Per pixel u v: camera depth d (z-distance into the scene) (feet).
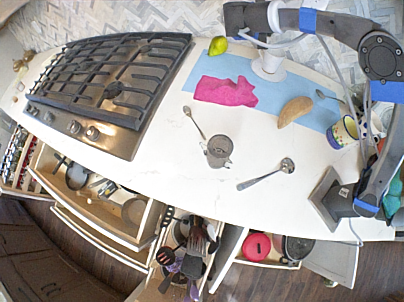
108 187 2.317
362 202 0.605
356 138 1.003
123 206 2.103
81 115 1.329
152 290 1.244
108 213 2.176
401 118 0.267
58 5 1.088
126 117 1.131
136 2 1.332
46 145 2.168
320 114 1.357
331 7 0.757
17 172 1.638
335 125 1.130
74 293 1.696
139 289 1.220
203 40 1.756
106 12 1.461
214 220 1.823
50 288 1.304
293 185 1.117
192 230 1.742
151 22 1.653
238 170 1.164
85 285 2.204
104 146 1.204
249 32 0.729
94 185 2.148
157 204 2.085
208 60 1.592
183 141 1.246
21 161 1.739
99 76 1.528
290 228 1.000
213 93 1.358
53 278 1.655
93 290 2.203
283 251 2.336
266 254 2.648
